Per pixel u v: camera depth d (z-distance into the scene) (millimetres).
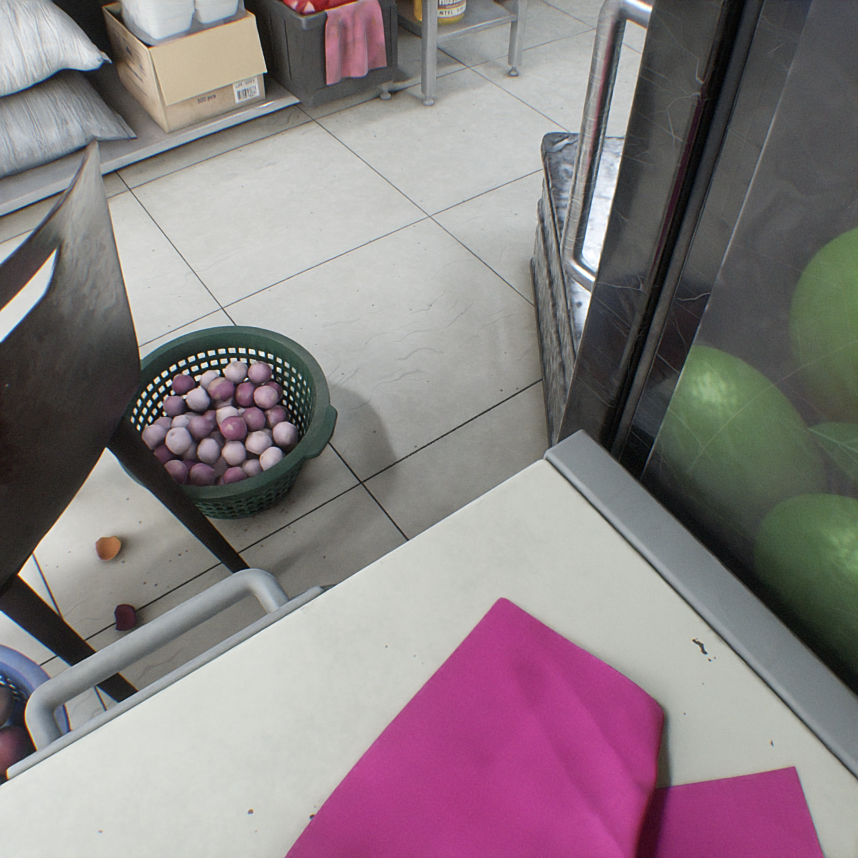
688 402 445
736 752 392
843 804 374
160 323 1796
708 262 384
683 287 407
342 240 1987
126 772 381
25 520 859
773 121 313
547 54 2648
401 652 426
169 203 2082
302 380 1494
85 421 906
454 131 2315
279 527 1469
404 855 360
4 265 608
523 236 2008
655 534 472
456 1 2235
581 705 401
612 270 451
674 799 376
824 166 303
